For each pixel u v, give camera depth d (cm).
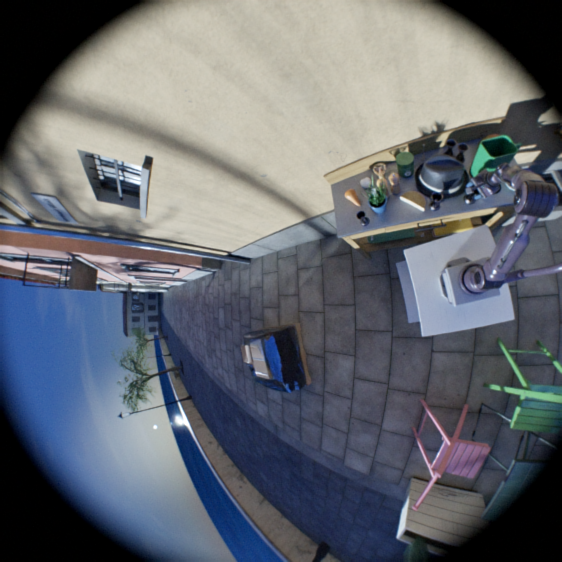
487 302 42.0
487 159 24.8
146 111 29.6
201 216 125.7
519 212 12.2
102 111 20.4
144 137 40.2
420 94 26.7
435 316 59.4
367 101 36.0
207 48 16.7
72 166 32.2
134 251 230.1
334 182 88.6
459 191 43.0
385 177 67.7
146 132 38.3
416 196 55.6
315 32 15.2
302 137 57.5
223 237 182.4
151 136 41.2
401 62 18.6
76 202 55.7
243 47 18.7
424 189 54.3
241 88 32.3
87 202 61.4
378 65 21.8
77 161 31.8
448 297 50.1
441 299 58.1
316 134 55.4
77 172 37.0
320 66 25.5
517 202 11.9
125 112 25.8
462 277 40.7
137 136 38.1
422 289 65.2
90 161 40.8
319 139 58.3
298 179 89.4
